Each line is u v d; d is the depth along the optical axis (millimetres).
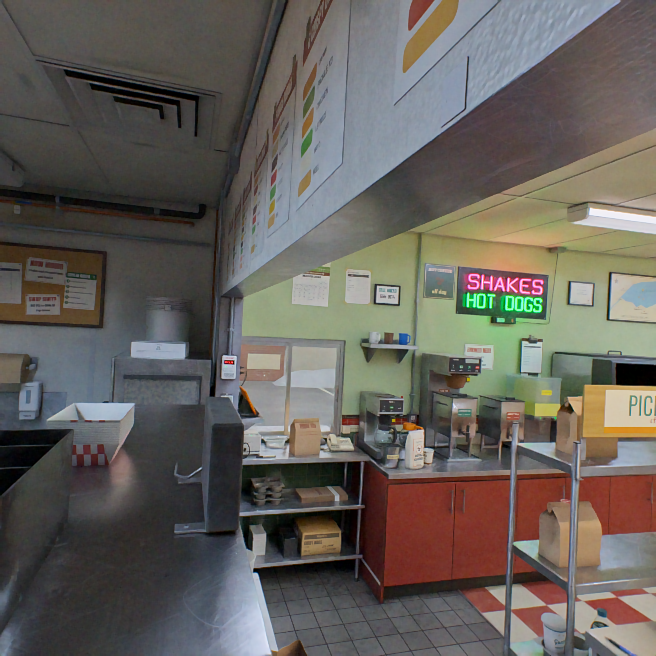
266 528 3738
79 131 2256
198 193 3213
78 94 1867
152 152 2475
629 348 4749
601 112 313
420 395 4055
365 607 3201
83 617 464
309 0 836
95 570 548
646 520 3877
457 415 3657
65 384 3324
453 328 4190
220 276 2936
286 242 928
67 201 3243
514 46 282
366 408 3781
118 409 1083
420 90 398
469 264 4227
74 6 1355
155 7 1333
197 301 3566
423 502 3312
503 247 4325
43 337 3283
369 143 508
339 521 3909
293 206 881
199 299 3570
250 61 1569
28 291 3242
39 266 3257
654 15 221
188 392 2774
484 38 312
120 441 932
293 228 870
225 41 1468
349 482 3929
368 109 517
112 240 3396
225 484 656
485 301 4273
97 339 3377
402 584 3274
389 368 4021
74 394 3341
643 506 3867
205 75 1674
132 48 1539
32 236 3257
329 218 647
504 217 3414
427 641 2895
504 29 293
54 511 589
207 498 653
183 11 1341
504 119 328
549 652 1842
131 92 1923
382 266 3991
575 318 4561
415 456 3363
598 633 1555
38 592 502
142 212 3389
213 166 2637
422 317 4103
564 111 313
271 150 1167
